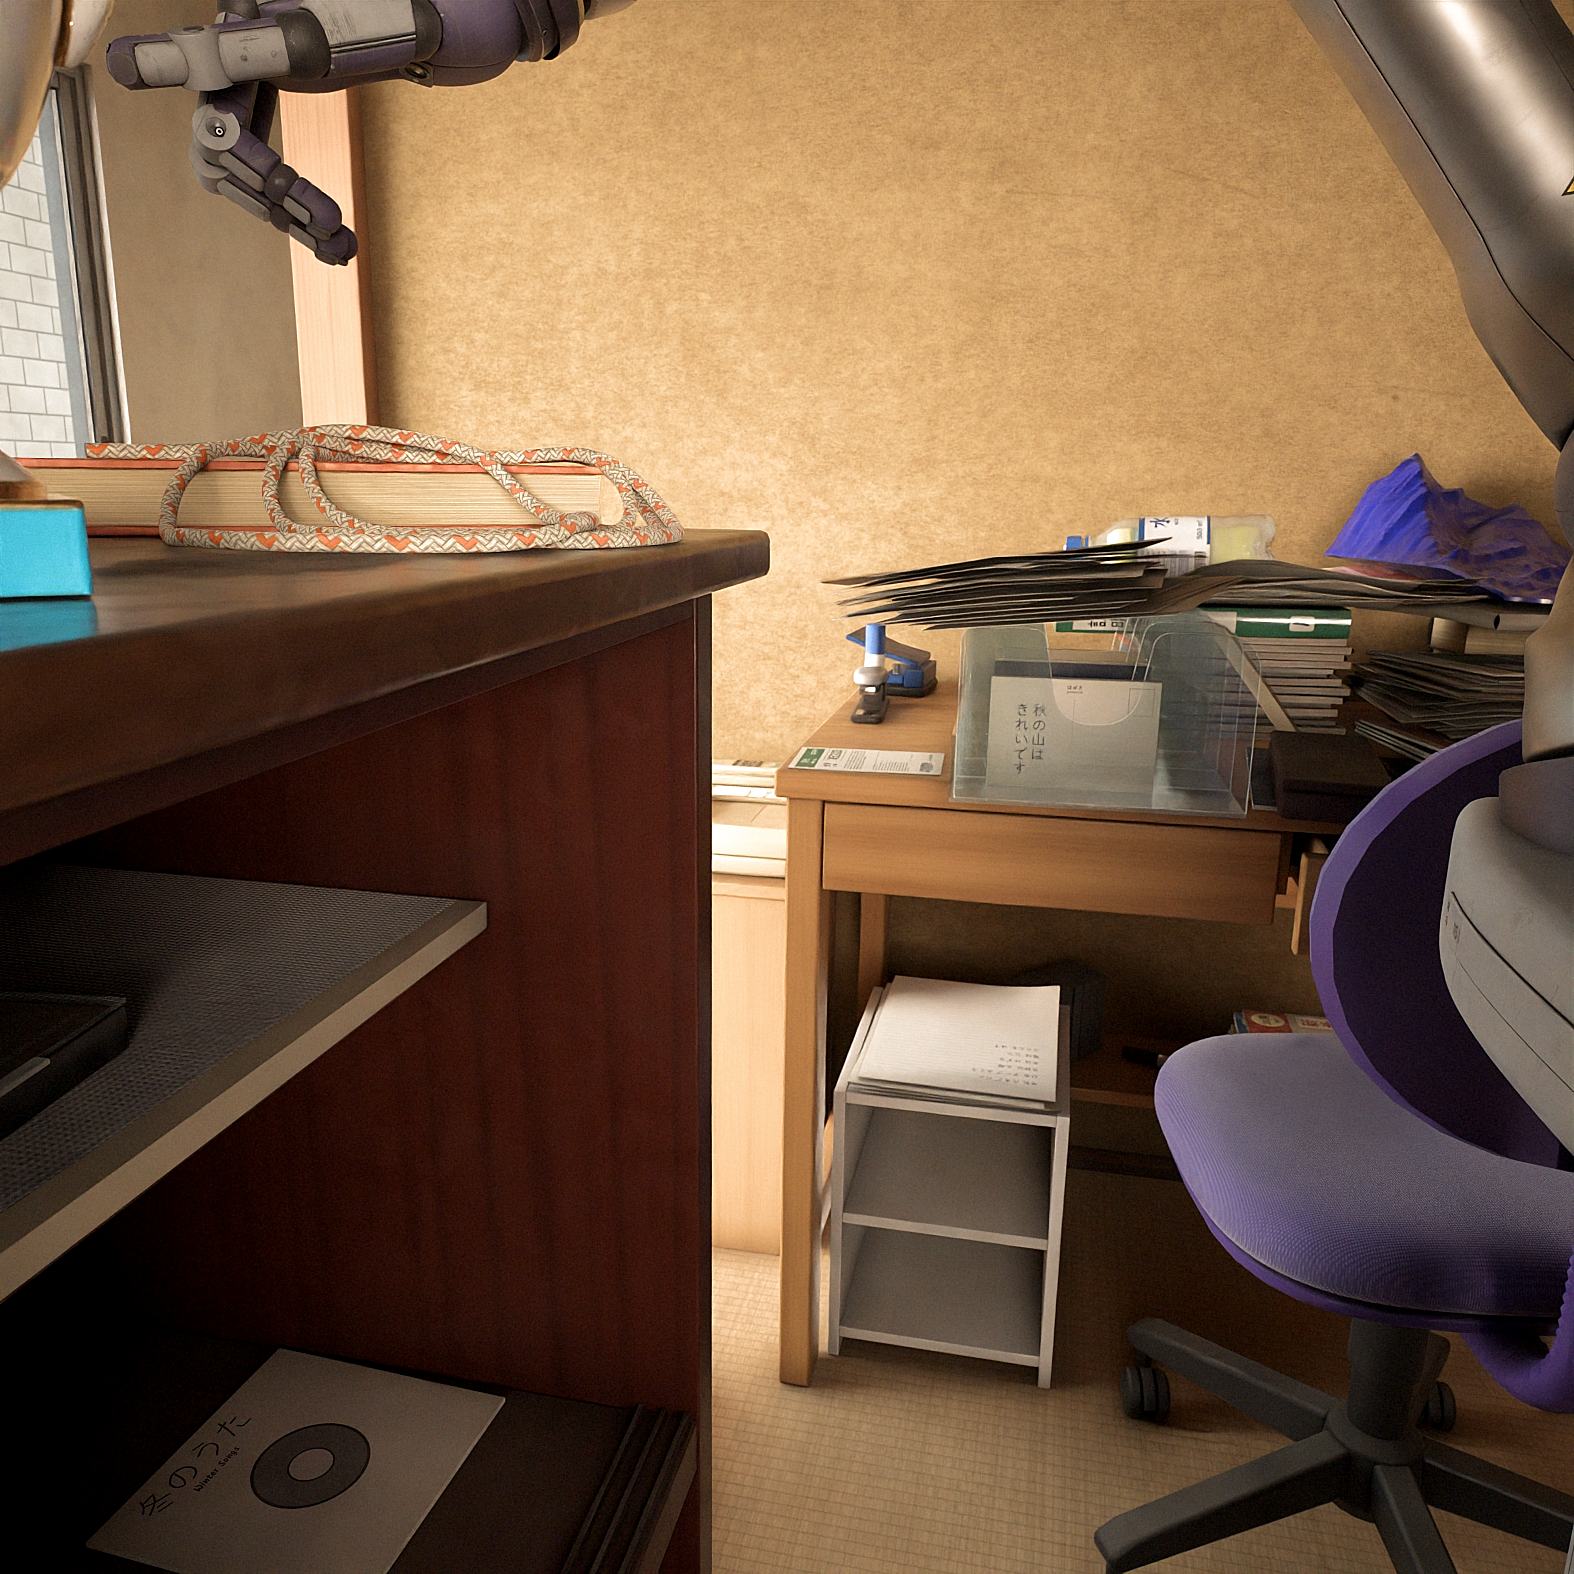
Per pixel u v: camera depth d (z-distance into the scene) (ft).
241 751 0.709
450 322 6.018
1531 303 1.946
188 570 0.857
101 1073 1.209
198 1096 1.166
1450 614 4.402
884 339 5.607
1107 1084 5.450
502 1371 1.897
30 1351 1.965
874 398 5.674
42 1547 1.609
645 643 1.585
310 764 1.729
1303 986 5.860
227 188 1.703
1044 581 3.271
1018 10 5.196
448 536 1.062
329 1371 1.917
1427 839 2.571
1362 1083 3.723
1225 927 5.876
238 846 1.785
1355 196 5.087
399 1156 1.848
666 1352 1.824
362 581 0.807
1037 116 5.271
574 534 1.168
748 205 5.602
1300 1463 3.661
